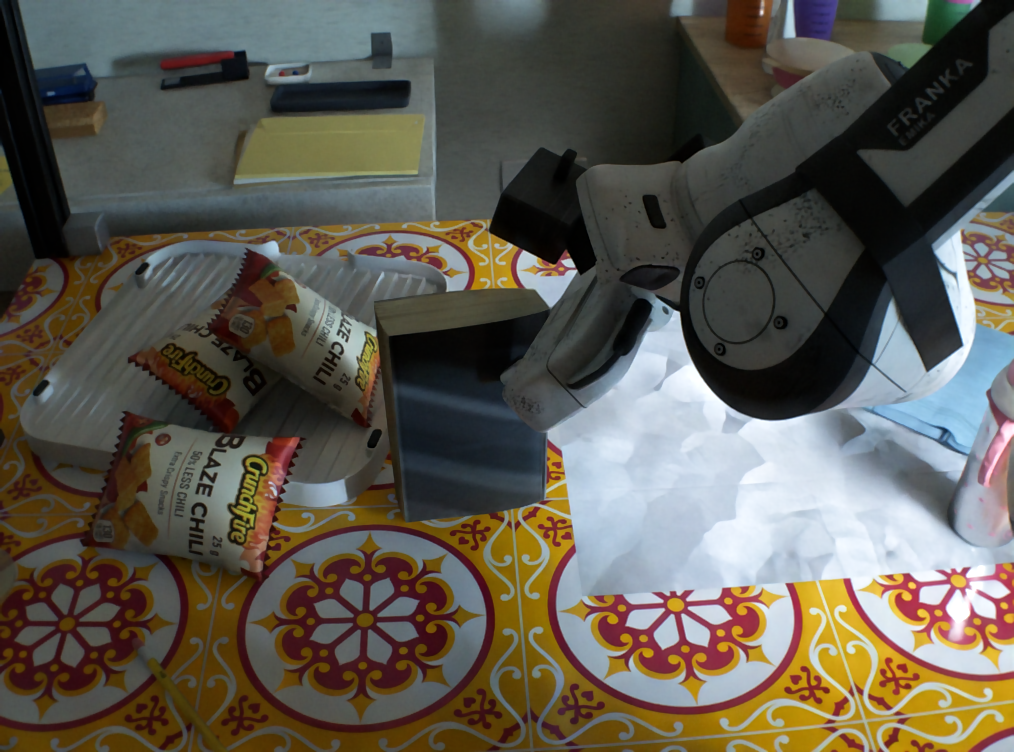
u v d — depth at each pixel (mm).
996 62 363
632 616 681
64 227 1033
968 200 373
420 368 663
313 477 767
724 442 819
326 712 620
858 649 655
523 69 1595
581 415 846
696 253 446
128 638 661
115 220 1211
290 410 830
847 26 1530
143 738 600
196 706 620
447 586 703
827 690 630
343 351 808
